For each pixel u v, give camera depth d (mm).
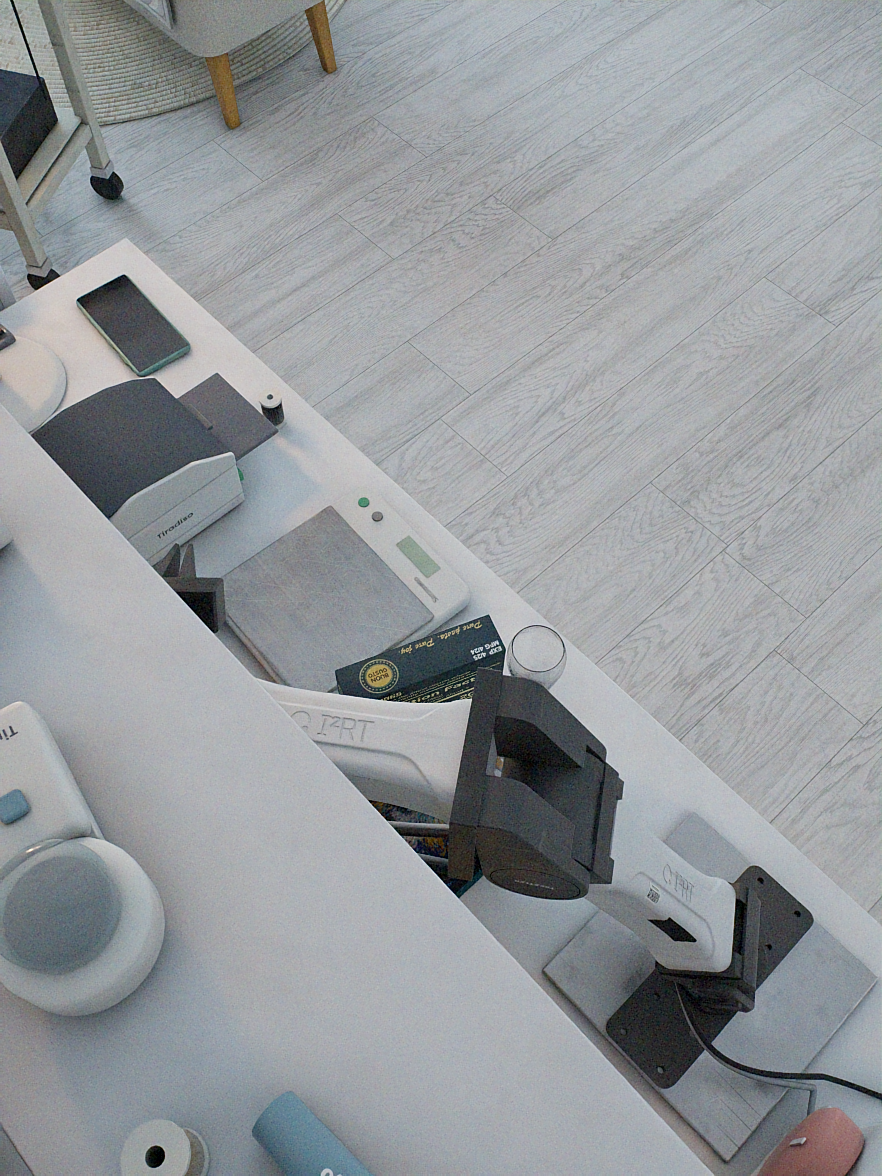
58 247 2436
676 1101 903
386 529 1159
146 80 2703
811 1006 938
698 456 2152
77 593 574
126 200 2508
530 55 2754
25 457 617
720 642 1954
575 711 1081
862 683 1914
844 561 2034
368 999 476
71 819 468
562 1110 454
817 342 2292
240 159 2573
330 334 2309
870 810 1803
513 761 678
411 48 2770
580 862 646
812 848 1773
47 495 604
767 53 2754
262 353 2285
